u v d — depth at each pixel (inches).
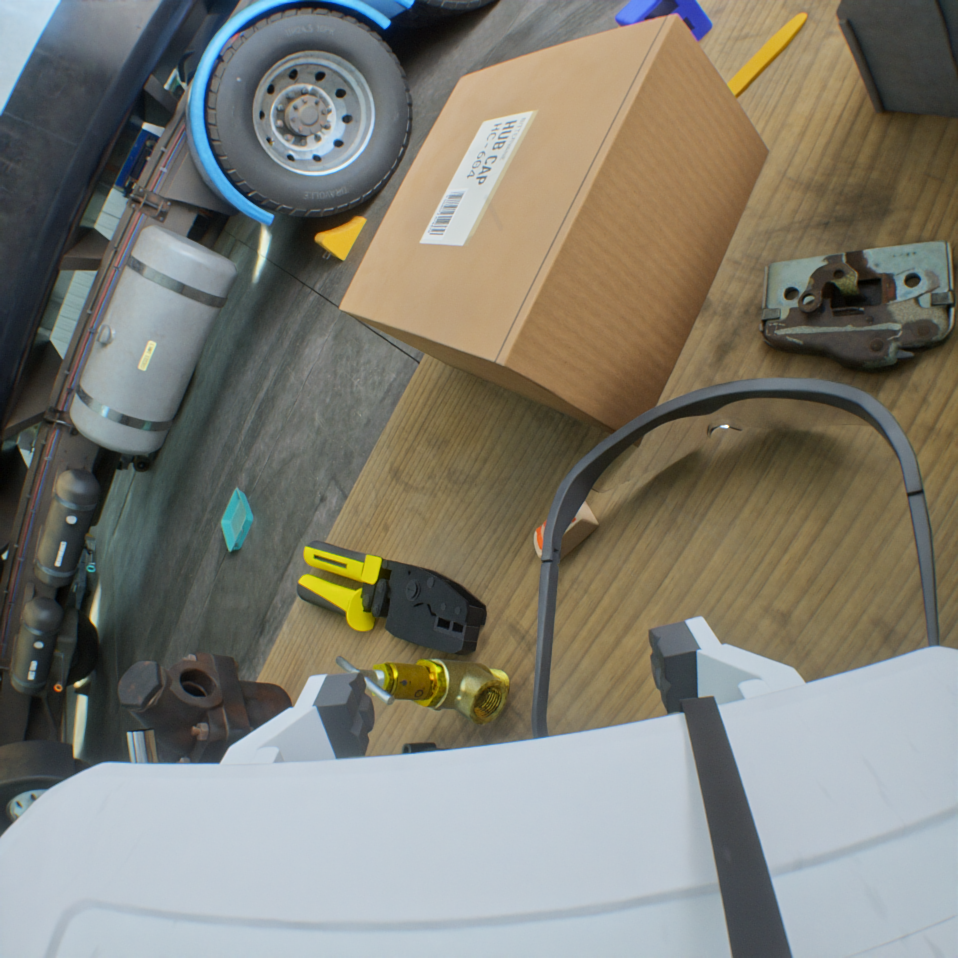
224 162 98.56
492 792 3.48
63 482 120.25
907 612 7.54
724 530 10.36
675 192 10.37
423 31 140.16
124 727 160.93
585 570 12.48
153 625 157.81
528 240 10.11
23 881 2.83
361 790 3.68
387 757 4.05
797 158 10.98
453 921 2.60
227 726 16.80
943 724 2.91
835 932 2.04
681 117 9.79
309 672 19.67
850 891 2.22
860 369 8.98
